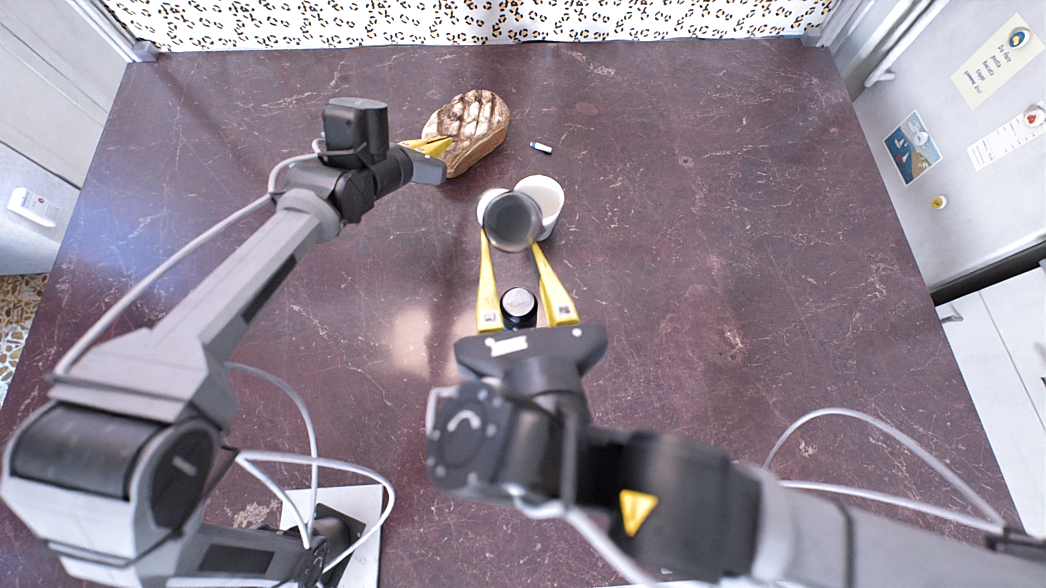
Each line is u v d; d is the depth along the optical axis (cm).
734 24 93.7
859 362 70.9
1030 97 79.2
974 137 89.2
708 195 81.7
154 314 70.8
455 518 61.3
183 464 26.5
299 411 65.9
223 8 84.1
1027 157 80.4
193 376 26.9
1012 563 21.1
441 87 89.4
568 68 92.2
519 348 31.3
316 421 65.5
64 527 24.8
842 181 83.6
